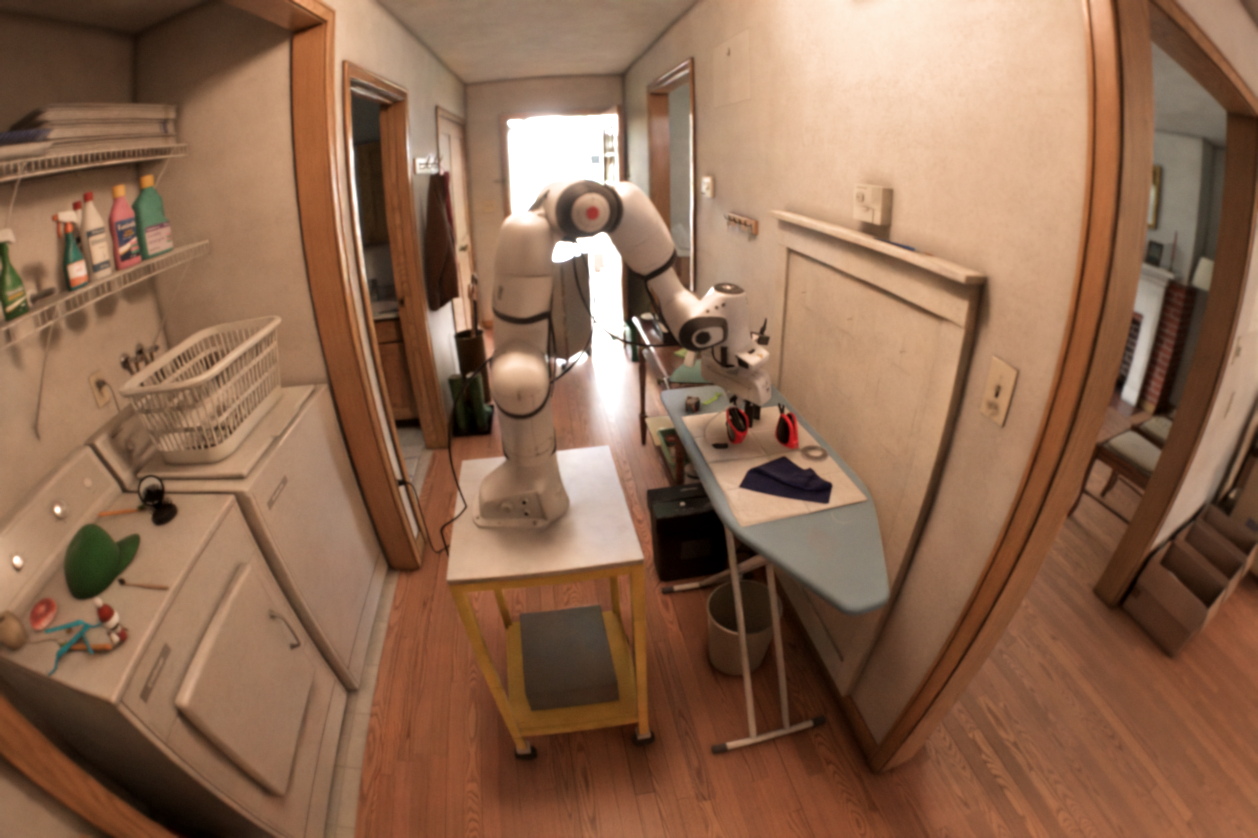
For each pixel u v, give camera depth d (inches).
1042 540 29.09
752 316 80.75
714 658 62.29
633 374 156.28
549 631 55.70
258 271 57.65
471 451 116.99
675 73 104.26
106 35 31.17
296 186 54.75
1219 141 71.06
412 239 98.72
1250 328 39.40
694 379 68.29
